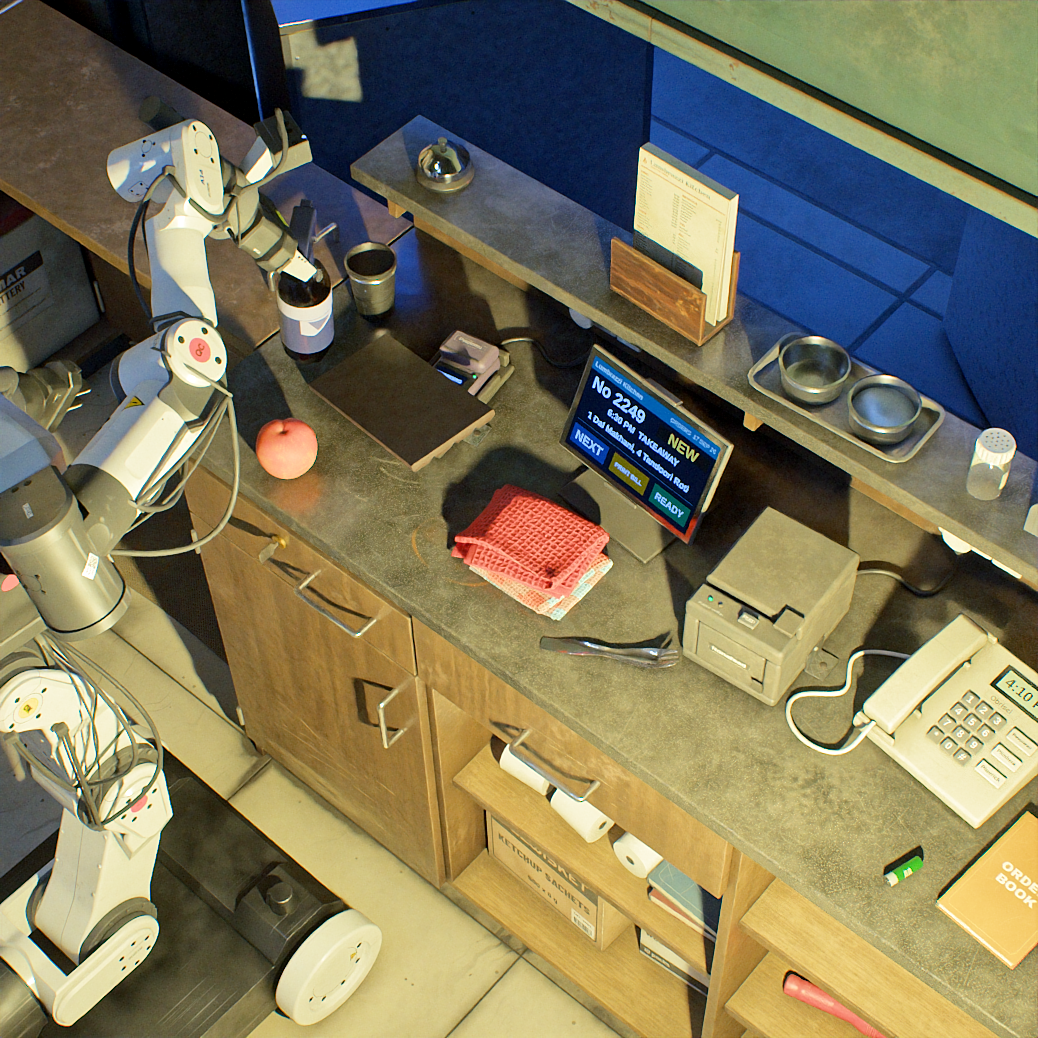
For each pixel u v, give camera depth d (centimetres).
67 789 244.0
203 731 335.1
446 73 317.2
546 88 325.9
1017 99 209.3
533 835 274.5
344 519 247.2
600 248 250.1
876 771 221.7
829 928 241.6
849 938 240.7
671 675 230.8
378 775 289.9
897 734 221.7
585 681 230.4
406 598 238.9
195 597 353.5
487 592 239.3
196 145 209.1
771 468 251.5
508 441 255.3
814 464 251.8
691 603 222.8
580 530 240.3
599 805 239.1
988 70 210.0
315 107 315.0
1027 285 342.3
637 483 241.2
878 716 220.0
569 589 235.9
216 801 304.0
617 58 325.2
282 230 224.7
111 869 268.4
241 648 296.3
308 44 304.7
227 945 290.4
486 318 270.2
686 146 433.3
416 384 254.0
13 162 293.7
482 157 262.2
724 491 249.1
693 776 221.7
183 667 343.9
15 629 212.4
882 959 238.8
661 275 235.0
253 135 296.8
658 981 293.0
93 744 246.9
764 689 225.0
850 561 225.7
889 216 417.2
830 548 227.0
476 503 248.5
